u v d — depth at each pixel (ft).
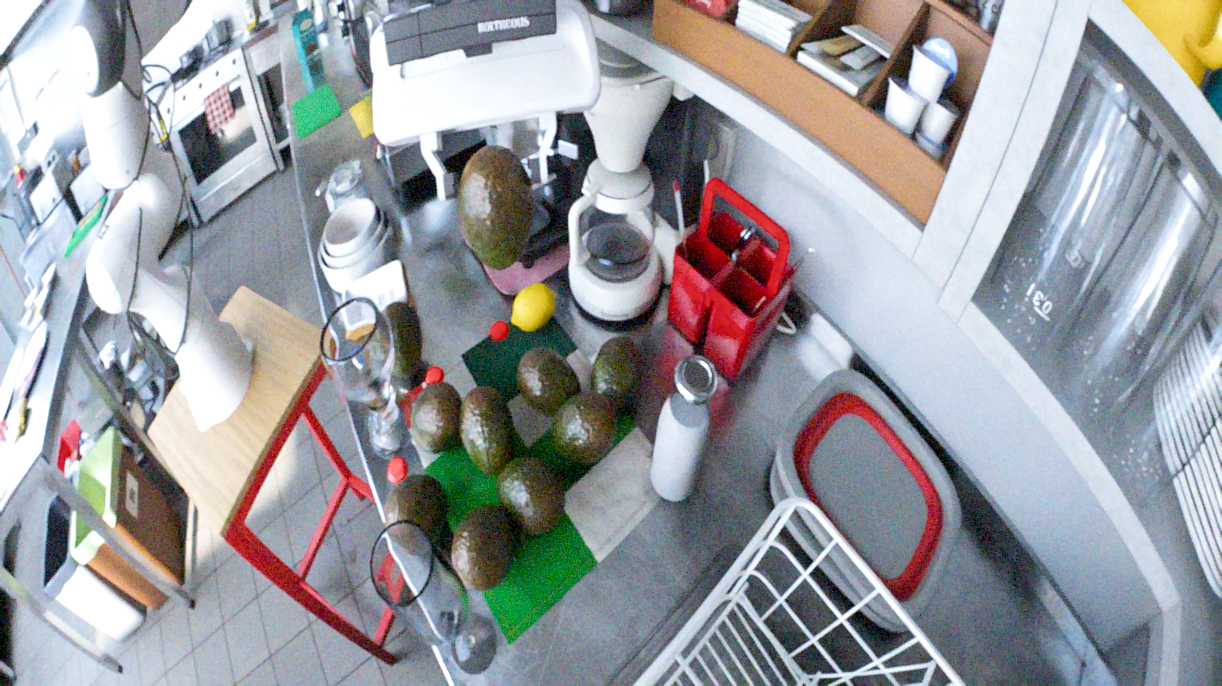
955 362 1.652
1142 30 0.248
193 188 6.909
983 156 0.624
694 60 1.181
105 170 0.946
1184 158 0.477
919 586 1.455
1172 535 0.405
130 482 3.050
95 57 0.570
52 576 1.806
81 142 4.583
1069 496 1.241
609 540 1.686
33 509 2.979
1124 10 0.268
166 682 2.892
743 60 1.048
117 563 2.601
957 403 1.700
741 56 1.047
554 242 2.454
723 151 2.307
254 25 7.021
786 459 1.716
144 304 1.379
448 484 1.765
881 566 1.535
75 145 4.432
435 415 1.650
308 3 6.428
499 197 1.096
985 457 1.629
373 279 2.204
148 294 1.381
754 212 1.842
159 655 3.026
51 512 2.109
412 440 1.838
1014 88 0.519
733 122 2.248
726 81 1.111
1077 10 0.352
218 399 1.990
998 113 0.566
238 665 3.352
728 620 1.395
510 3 0.822
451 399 1.698
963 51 0.858
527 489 1.543
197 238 7.425
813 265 2.183
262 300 2.598
